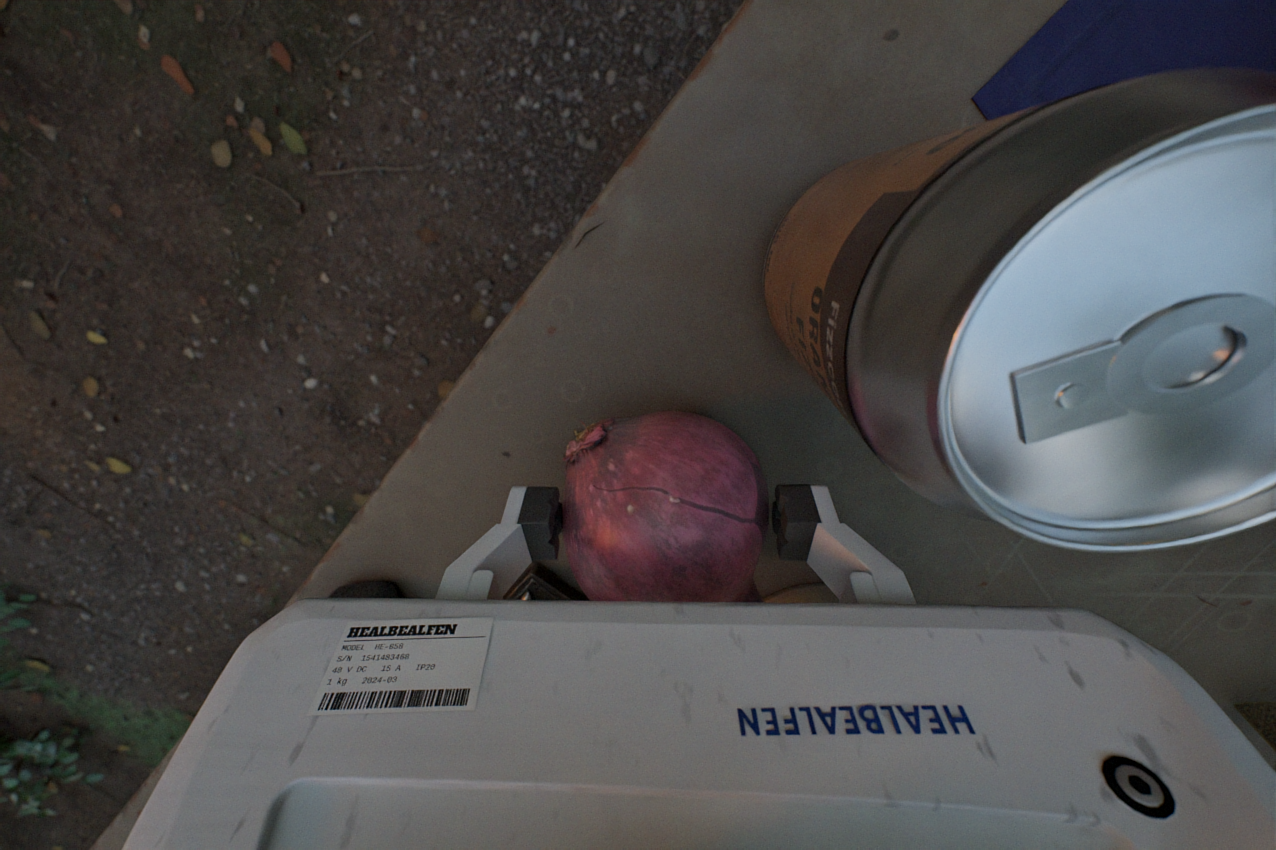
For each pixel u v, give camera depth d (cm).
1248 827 8.2
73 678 178.3
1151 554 20.9
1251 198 6.0
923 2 14.8
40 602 164.3
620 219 17.6
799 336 12.2
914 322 7.3
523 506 15.7
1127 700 9.8
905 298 7.4
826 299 9.9
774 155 16.5
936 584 22.4
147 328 124.8
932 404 7.1
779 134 16.2
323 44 98.4
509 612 12.0
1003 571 21.9
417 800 9.5
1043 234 6.3
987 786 8.9
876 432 8.6
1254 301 6.3
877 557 13.4
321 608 12.4
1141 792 8.7
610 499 15.1
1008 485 7.6
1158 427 7.1
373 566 24.7
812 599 22.0
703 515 14.6
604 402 20.3
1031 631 10.8
